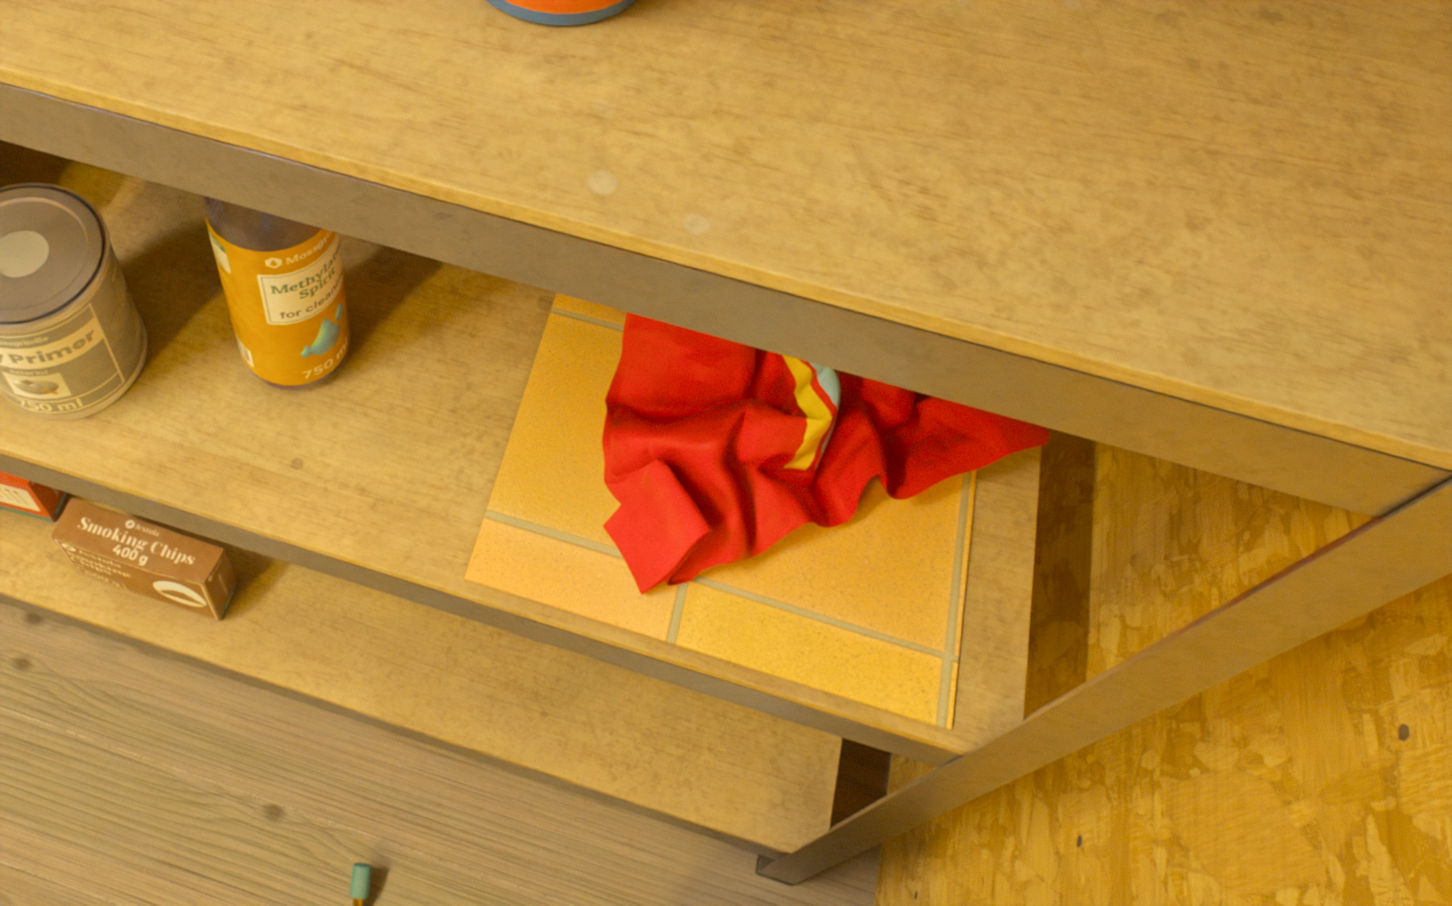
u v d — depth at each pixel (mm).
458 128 419
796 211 404
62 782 1170
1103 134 425
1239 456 395
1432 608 521
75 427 796
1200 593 712
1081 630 855
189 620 1135
